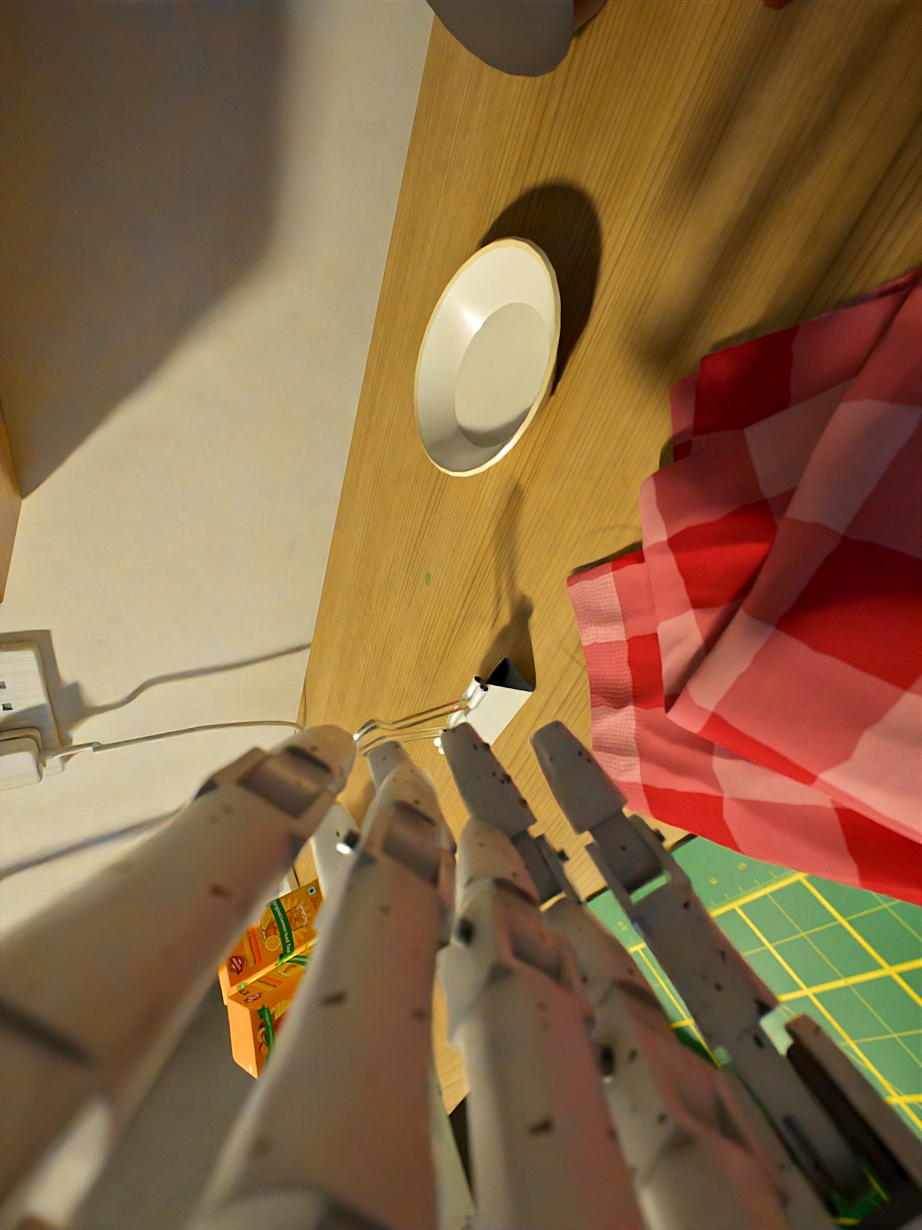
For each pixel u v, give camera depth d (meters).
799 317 0.112
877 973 0.109
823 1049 0.056
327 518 0.369
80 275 0.208
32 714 0.312
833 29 0.103
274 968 0.332
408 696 0.282
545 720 0.191
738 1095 0.057
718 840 0.122
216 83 0.198
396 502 0.274
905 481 0.084
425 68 0.219
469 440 0.206
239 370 0.269
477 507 0.215
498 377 0.189
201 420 0.273
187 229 0.220
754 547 0.113
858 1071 0.053
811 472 0.095
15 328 0.206
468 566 0.224
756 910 0.129
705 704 0.105
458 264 0.211
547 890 0.084
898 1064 0.107
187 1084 0.810
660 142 0.135
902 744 0.083
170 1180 0.718
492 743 0.216
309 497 0.348
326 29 0.208
